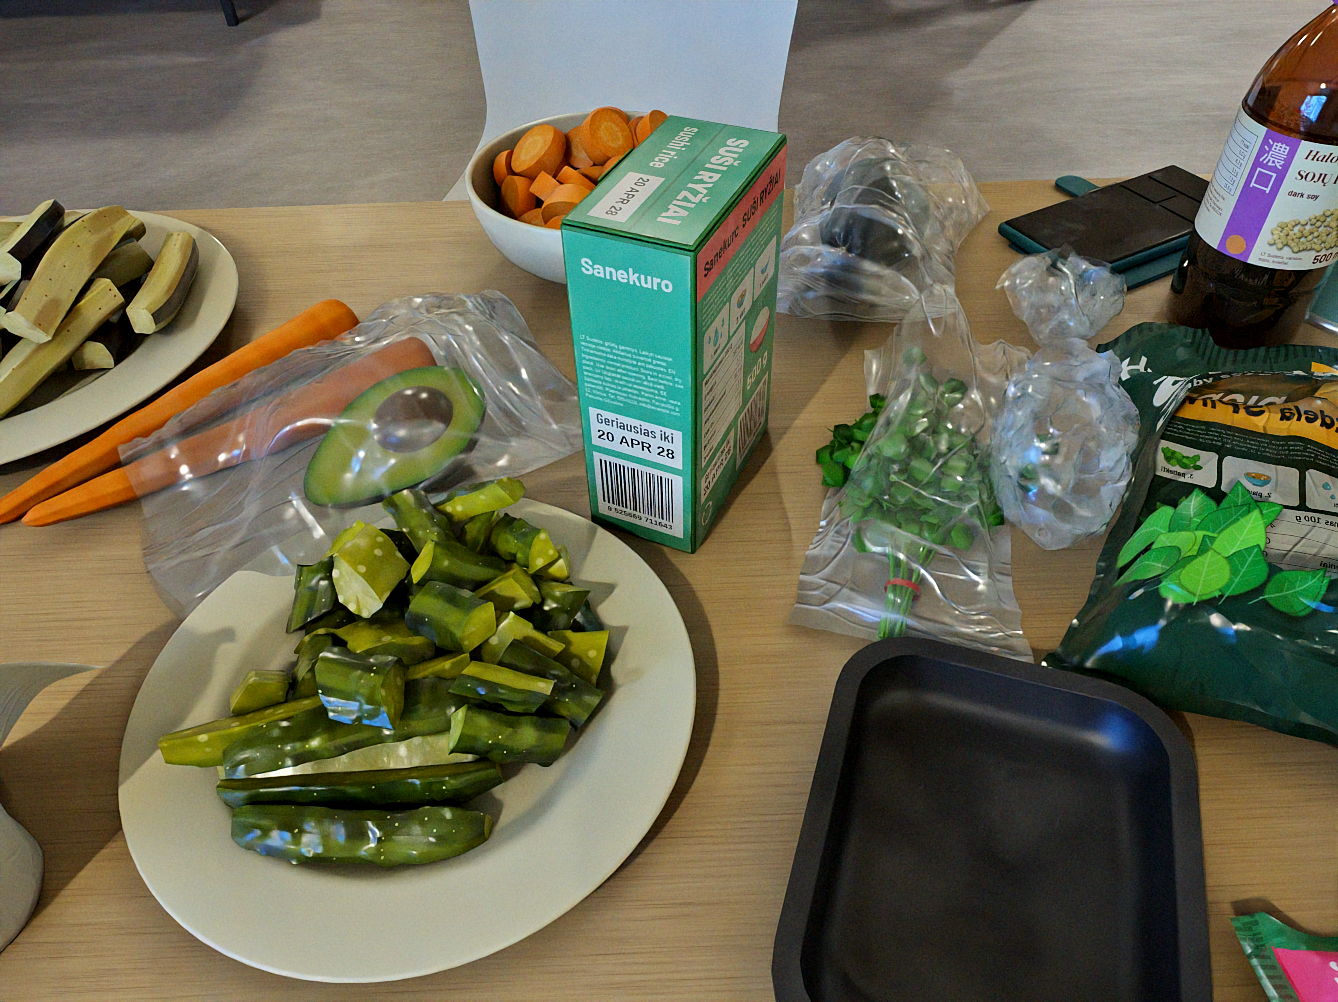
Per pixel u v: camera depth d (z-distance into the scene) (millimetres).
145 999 316
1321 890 333
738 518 465
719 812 358
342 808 345
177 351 543
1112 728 364
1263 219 494
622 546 431
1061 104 2602
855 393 531
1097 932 320
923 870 337
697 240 342
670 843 350
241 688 369
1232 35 2930
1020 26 3020
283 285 622
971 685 376
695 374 377
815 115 2585
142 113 2687
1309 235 491
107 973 322
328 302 550
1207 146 2408
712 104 1346
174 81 2847
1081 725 369
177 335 556
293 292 616
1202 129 2476
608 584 417
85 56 3005
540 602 391
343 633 387
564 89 1373
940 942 319
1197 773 365
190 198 2325
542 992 315
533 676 353
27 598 439
